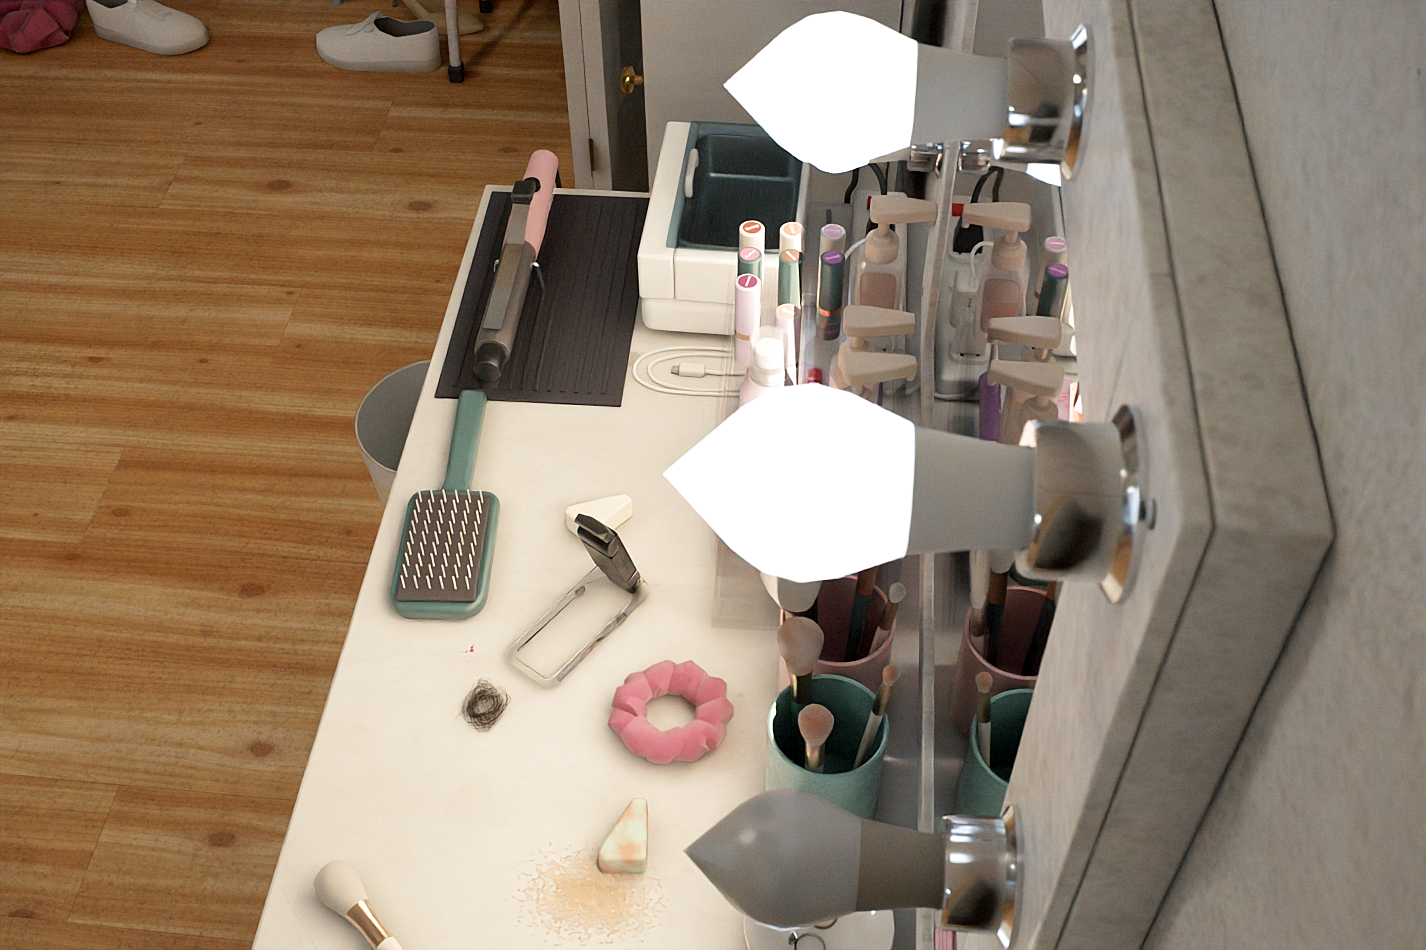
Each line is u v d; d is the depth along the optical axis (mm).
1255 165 423
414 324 2527
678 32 1798
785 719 1047
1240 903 391
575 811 1076
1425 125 300
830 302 1164
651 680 1116
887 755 1104
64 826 1915
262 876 1869
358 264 2629
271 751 1988
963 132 511
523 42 3080
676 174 1399
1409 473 298
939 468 385
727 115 1879
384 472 1970
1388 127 321
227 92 2975
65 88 2992
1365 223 332
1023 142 504
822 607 1112
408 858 1052
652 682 1116
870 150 512
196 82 2999
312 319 2537
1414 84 307
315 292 2582
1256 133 424
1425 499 289
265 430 2370
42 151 2855
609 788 1088
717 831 552
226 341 2504
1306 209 374
